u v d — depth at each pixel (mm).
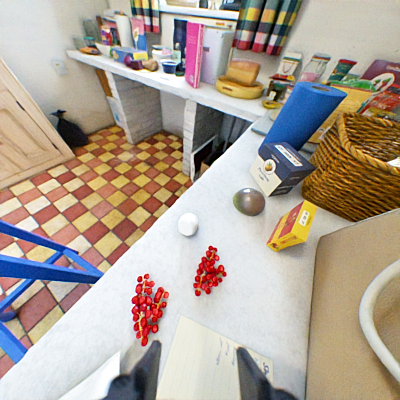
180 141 1887
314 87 335
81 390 141
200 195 341
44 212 1089
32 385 153
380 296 145
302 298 226
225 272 232
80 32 1292
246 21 812
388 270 135
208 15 971
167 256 248
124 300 205
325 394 141
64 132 1452
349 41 739
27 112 1078
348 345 144
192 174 1335
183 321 195
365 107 735
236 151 475
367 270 167
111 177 1377
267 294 225
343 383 133
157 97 1668
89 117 1704
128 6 1257
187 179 1448
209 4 1016
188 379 164
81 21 1263
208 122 1190
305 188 358
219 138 1575
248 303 216
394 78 676
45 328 704
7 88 952
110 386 61
